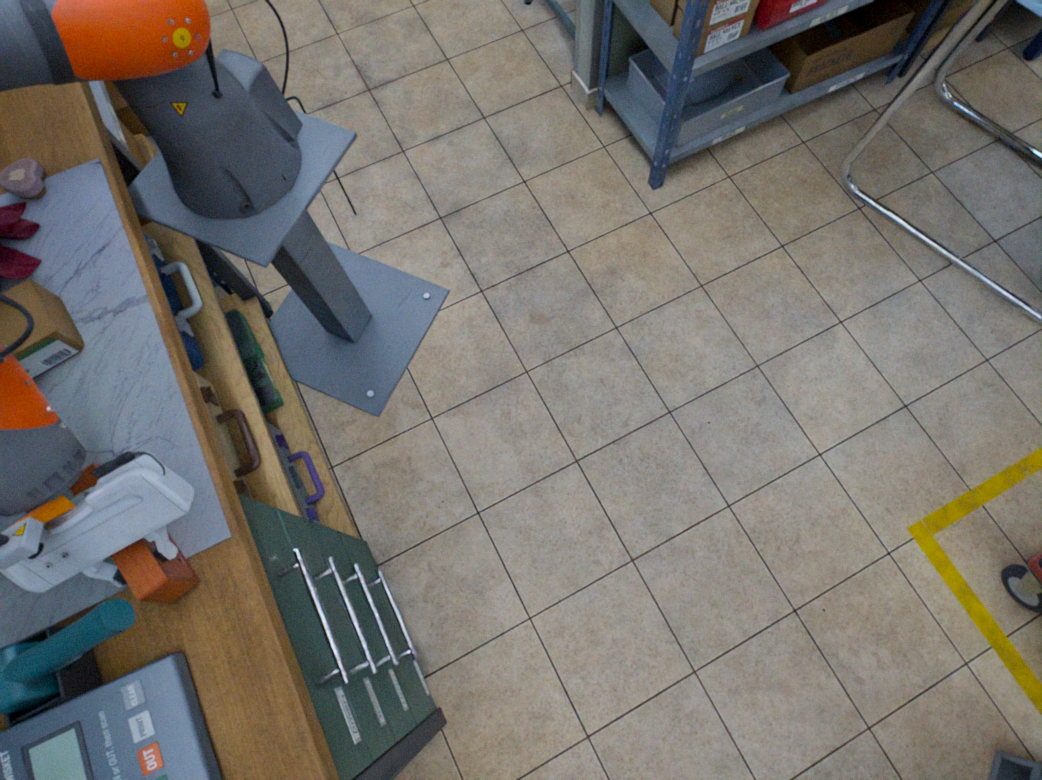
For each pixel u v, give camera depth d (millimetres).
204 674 754
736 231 2002
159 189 1197
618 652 1569
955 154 2108
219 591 787
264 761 722
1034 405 1797
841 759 1487
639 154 2107
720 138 1986
